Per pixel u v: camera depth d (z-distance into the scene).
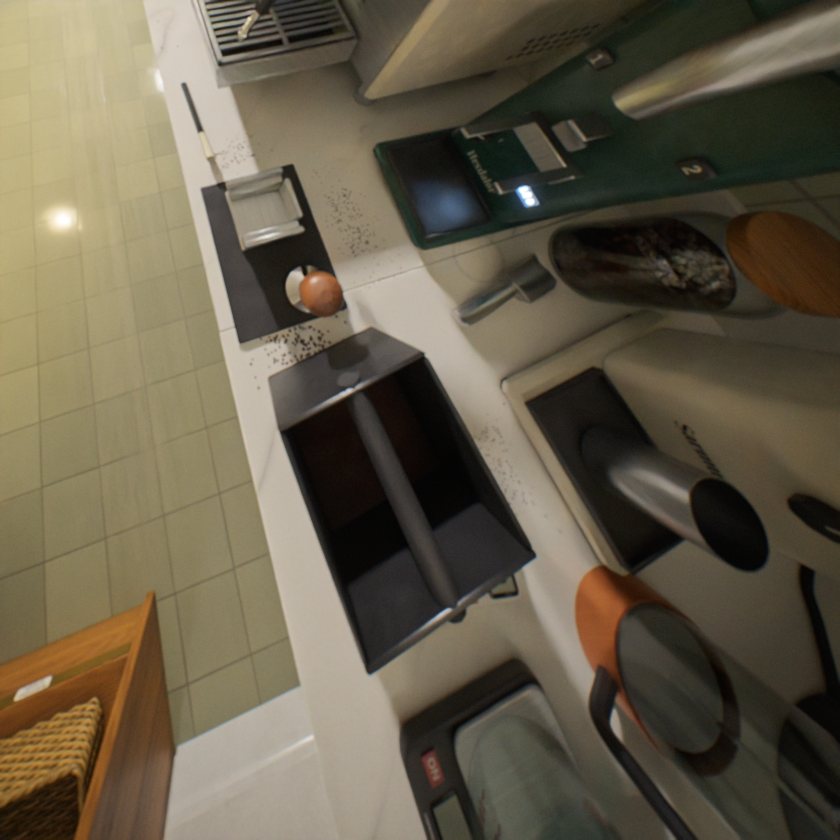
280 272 0.366
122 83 1.567
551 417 0.294
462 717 0.235
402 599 0.208
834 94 0.153
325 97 0.472
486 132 0.280
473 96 0.479
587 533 0.274
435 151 0.403
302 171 0.423
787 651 0.261
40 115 1.483
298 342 0.342
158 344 1.122
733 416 0.229
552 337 0.350
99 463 0.988
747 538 0.217
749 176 0.185
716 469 0.249
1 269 1.208
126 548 0.915
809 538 0.213
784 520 0.221
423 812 0.218
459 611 0.192
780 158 0.171
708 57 0.153
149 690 0.744
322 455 0.289
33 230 1.270
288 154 0.432
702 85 0.155
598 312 0.362
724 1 0.178
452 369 0.336
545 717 0.232
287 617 0.262
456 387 0.329
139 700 0.702
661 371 0.273
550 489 0.299
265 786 0.690
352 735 0.239
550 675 0.253
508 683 0.242
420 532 0.207
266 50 0.355
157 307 1.169
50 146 1.420
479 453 0.223
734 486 0.242
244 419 0.314
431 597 0.203
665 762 0.237
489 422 0.318
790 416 0.206
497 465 0.305
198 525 0.938
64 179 1.359
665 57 0.205
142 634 0.777
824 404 0.200
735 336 0.348
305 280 0.291
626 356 0.304
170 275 1.215
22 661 0.814
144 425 1.029
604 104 0.242
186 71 0.485
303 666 0.252
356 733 0.239
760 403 0.219
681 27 0.195
